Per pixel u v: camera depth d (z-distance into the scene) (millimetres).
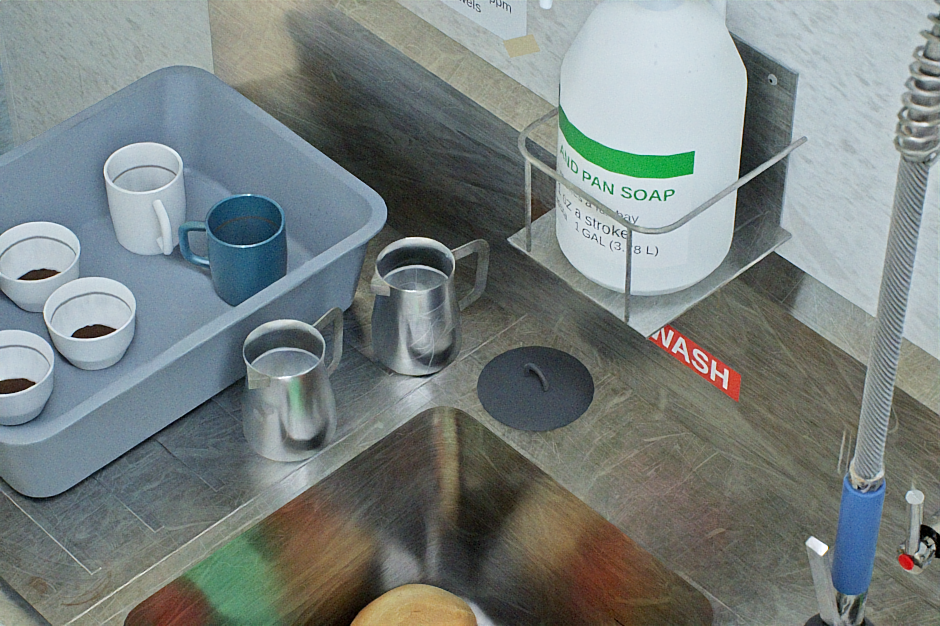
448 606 2574
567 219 2181
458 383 2529
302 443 2464
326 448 2468
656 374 2476
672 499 2418
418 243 2548
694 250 2163
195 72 2719
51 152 2651
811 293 2262
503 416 2493
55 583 2373
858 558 1788
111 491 2452
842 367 2247
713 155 2099
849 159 2150
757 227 2258
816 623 1868
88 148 2683
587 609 2514
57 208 2687
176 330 2605
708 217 2147
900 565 2177
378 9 2563
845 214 2189
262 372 2505
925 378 2191
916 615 2315
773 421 2367
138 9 2980
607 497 2420
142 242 2669
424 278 2586
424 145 2591
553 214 2272
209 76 2714
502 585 2625
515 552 2569
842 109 2125
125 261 2680
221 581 2409
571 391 2513
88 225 2719
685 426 2483
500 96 2468
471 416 2499
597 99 2071
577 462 2452
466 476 2566
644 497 2420
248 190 2724
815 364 2275
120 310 2589
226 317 2452
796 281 2271
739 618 2314
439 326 2529
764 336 2312
